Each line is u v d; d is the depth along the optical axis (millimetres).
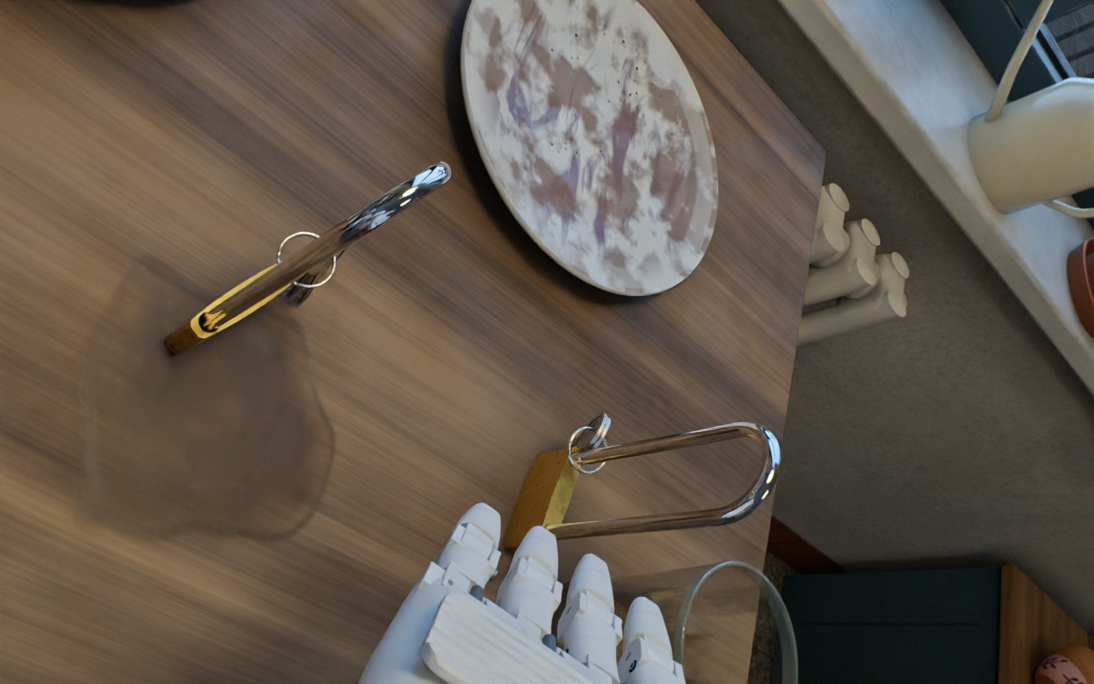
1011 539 1432
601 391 457
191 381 316
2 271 282
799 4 675
